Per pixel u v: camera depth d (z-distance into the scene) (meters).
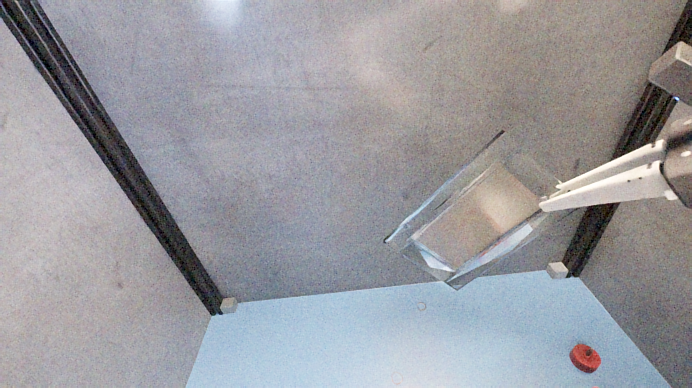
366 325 0.629
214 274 0.648
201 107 0.428
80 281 0.386
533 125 0.467
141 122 0.437
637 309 0.526
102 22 0.361
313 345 0.607
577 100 0.446
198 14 0.360
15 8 0.325
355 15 0.368
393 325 0.622
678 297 0.454
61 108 0.388
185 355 0.581
